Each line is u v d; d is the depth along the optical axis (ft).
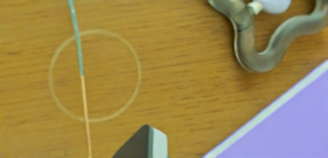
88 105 0.835
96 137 0.858
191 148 0.962
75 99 0.821
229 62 0.949
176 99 0.915
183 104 0.925
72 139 0.838
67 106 0.817
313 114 1.049
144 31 0.847
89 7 0.789
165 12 0.856
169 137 0.931
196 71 0.919
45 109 0.801
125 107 0.869
